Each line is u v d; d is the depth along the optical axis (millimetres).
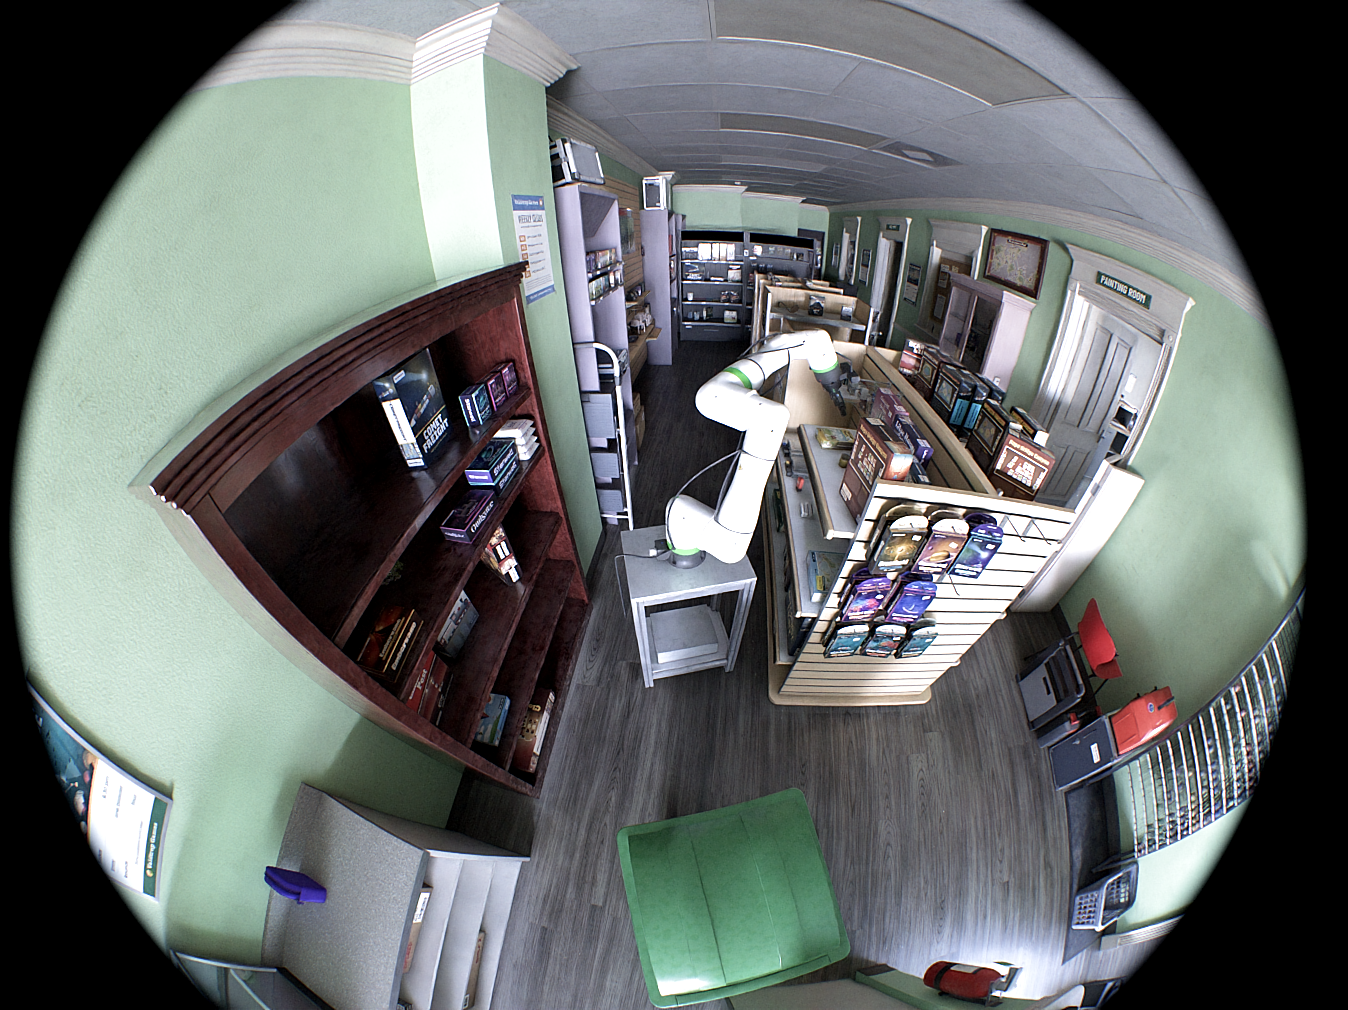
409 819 1021
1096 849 647
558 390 1627
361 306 773
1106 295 1003
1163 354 672
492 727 1252
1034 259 1620
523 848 1273
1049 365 1820
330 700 784
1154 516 956
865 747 1537
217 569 345
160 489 186
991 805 1155
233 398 323
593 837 1330
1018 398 2302
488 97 589
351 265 682
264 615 410
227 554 314
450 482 881
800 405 1955
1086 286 1163
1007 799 1144
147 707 220
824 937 517
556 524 1631
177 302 232
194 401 359
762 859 682
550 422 1588
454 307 751
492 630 1254
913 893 964
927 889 957
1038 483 802
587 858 1259
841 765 1492
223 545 307
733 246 4675
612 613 2195
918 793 1316
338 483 825
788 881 629
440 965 621
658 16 445
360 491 864
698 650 1778
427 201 833
